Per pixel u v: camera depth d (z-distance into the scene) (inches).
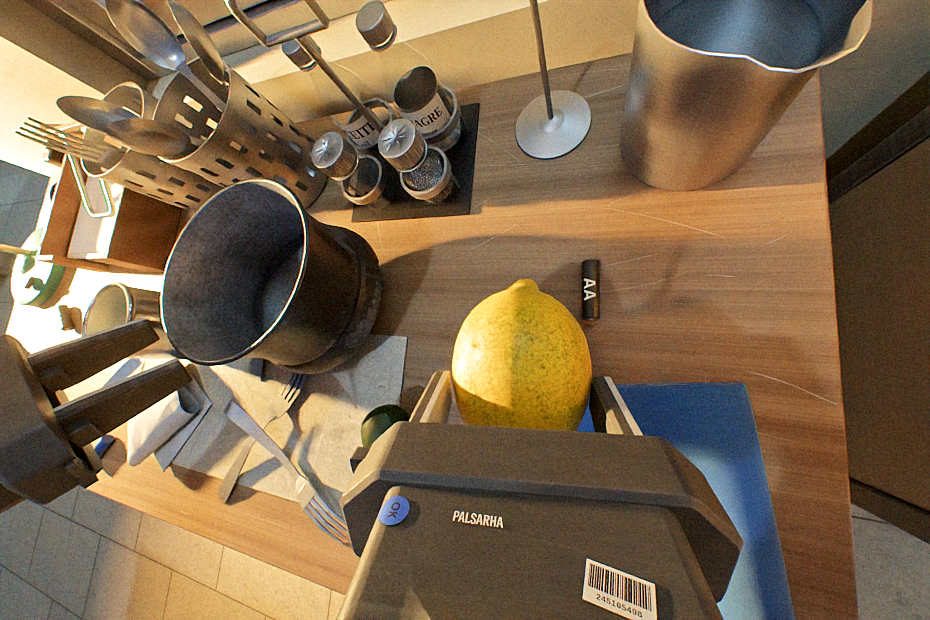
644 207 11.33
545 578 2.99
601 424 5.98
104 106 12.33
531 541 3.30
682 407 9.59
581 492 3.70
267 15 15.42
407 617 2.79
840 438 8.74
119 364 19.89
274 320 14.40
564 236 12.09
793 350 9.36
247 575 56.51
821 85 14.01
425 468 4.07
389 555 3.25
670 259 10.79
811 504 8.72
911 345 11.78
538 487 3.78
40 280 23.42
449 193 13.73
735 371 9.73
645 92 8.27
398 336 13.61
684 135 8.52
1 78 17.95
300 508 13.98
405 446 4.42
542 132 12.73
